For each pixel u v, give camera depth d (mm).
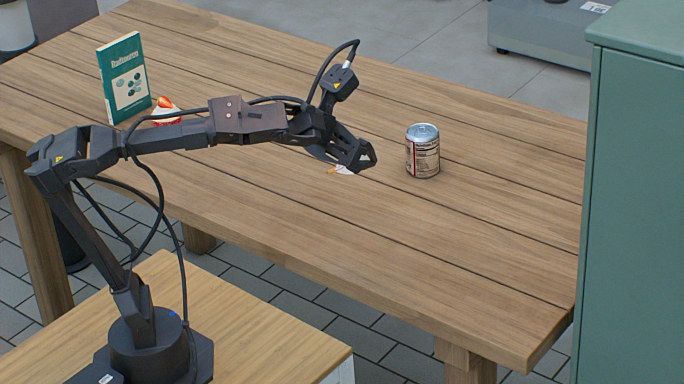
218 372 1791
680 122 1399
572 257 1896
